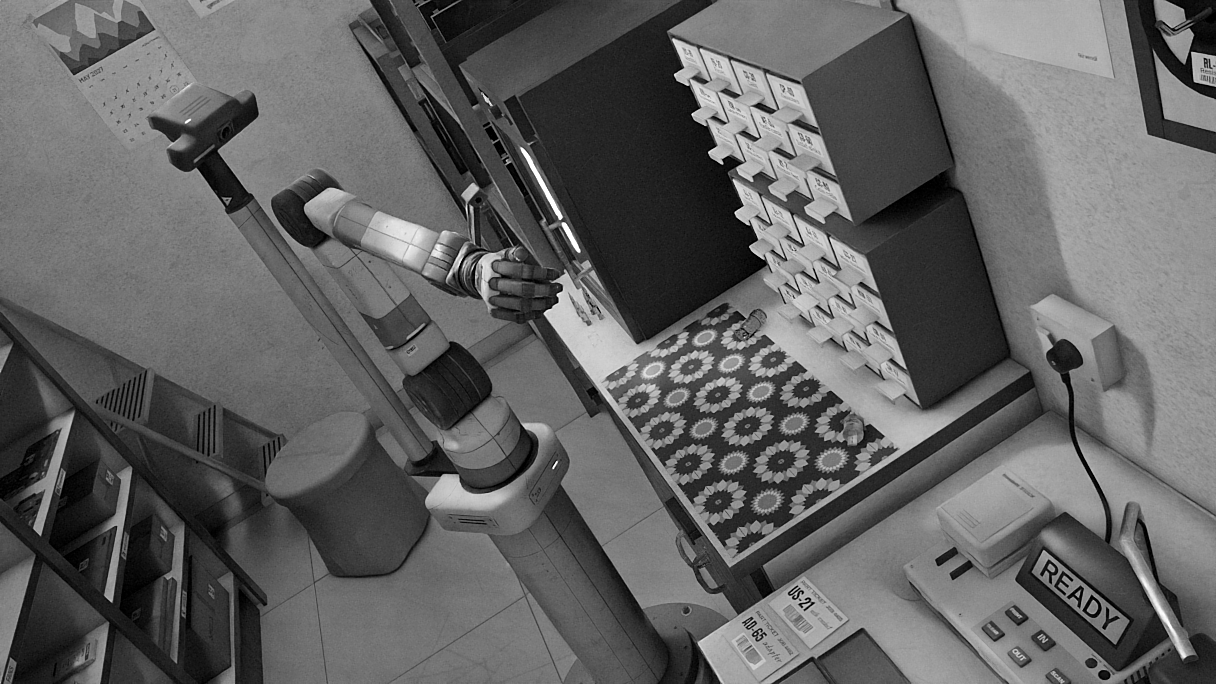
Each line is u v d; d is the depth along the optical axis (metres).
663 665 2.162
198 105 1.562
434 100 2.688
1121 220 1.029
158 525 2.940
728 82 1.382
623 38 1.647
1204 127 0.821
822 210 1.282
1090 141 1.002
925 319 1.353
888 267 1.299
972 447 1.423
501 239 2.980
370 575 3.121
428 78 2.472
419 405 1.755
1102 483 1.282
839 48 1.174
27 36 2.946
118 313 3.335
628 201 1.763
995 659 1.104
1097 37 0.908
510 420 1.806
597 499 2.937
